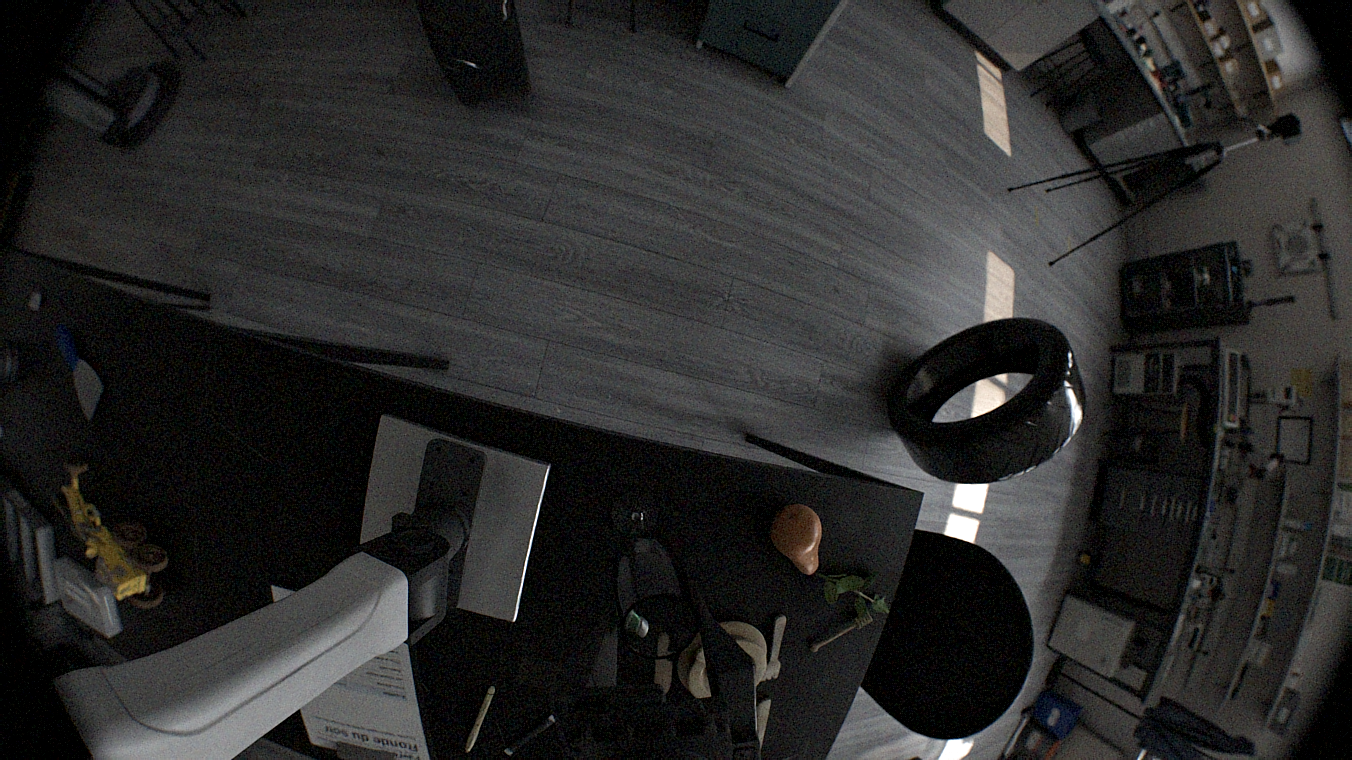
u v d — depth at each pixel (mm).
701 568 432
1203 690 933
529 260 1068
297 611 138
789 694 466
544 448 390
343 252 918
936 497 1456
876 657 734
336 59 860
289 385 316
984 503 1548
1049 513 1731
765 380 1250
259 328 840
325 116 870
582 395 1109
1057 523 1766
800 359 1282
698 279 1195
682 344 1182
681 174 1181
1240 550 1037
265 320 846
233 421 293
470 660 363
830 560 477
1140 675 1387
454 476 343
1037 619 1764
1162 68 1146
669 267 1172
